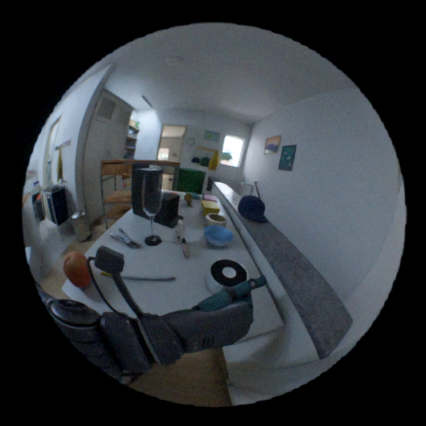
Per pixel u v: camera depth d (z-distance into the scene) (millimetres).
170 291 215
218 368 283
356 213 512
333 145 694
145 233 379
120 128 1342
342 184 674
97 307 100
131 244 296
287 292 207
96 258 56
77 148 591
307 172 1176
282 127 1593
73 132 430
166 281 237
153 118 2459
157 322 68
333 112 486
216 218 572
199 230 486
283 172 1675
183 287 234
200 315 89
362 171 394
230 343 89
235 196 974
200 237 441
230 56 476
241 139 3166
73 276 87
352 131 353
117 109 968
